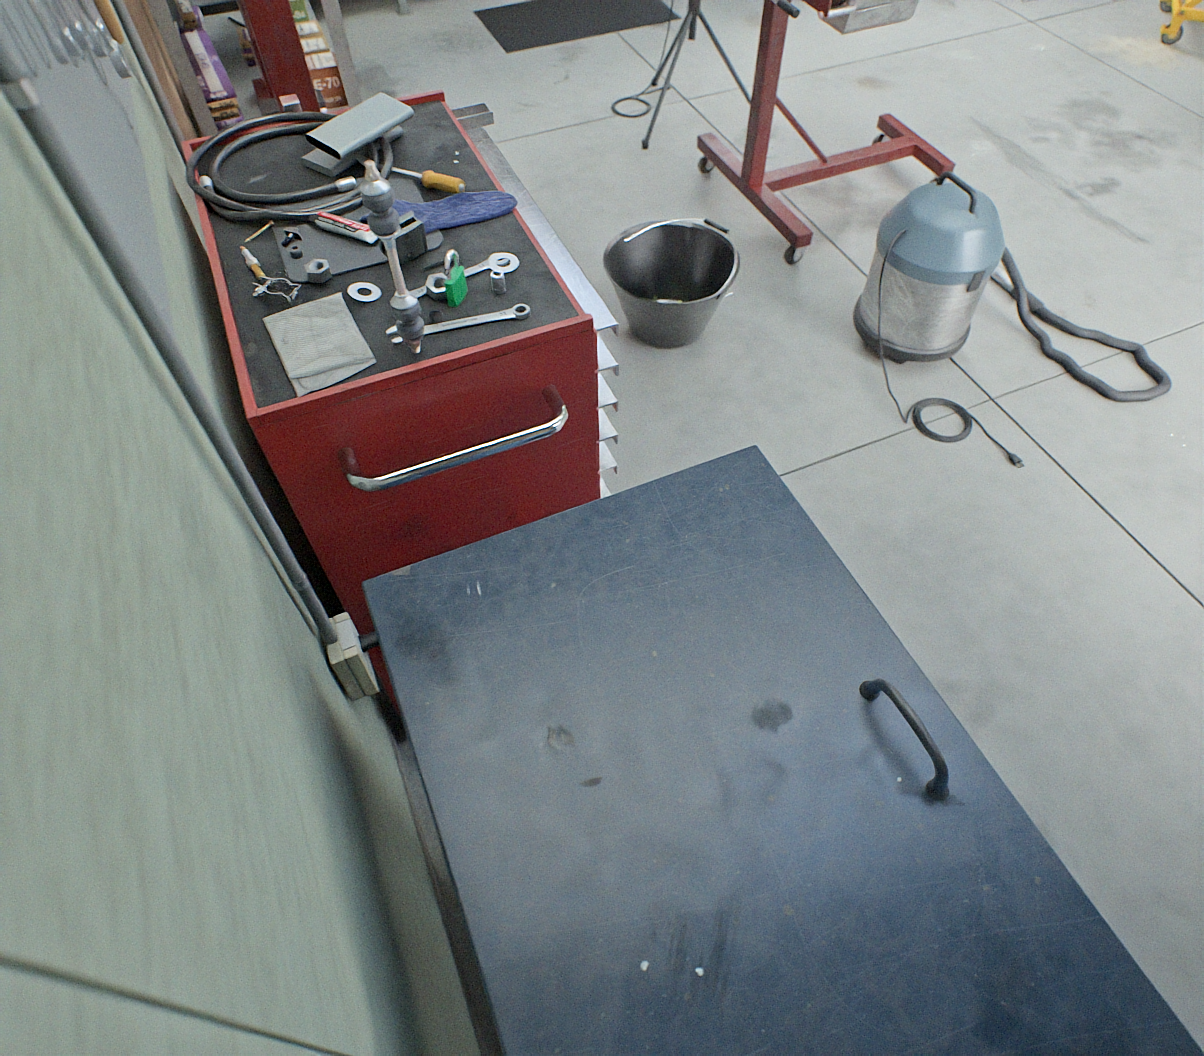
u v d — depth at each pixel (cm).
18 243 48.9
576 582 89.7
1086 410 232.0
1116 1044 63.7
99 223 61.4
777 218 268.1
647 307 228.7
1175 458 220.9
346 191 124.3
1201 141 320.0
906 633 189.0
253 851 52.4
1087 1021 64.6
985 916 69.2
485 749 78.3
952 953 67.5
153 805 39.7
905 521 208.5
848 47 371.8
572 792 75.8
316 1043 51.6
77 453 46.2
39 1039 25.6
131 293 66.2
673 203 296.0
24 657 32.5
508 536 93.5
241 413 115.9
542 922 69.1
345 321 105.5
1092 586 196.4
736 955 67.5
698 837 73.3
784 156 315.2
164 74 184.4
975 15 391.4
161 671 47.3
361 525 115.7
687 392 237.1
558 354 106.9
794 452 222.9
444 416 106.8
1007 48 370.1
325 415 98.6
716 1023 64.6
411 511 117.9
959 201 211.5
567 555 91.9
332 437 101.6
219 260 113.3
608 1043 63.9
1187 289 264.7
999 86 348.5
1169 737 173.5
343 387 97.2
